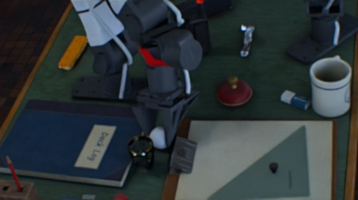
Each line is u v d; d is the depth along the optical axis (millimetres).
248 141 1485
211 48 1735
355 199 2458
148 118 1504
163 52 1410
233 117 1551
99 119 1569
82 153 1500
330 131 1473
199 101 1603
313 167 1409
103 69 1570
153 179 1451
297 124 1502
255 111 1555
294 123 1505
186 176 1438
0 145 1587
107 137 1525
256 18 1800
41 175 1491
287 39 1722
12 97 3123
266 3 1842
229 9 1843
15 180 1362
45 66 1775
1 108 3079
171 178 1442
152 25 1410
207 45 1704
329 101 1482
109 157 1481
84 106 1608
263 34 1748
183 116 1496
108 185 1453
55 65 1772
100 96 1645
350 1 1802
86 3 1509
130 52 1569
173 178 1442
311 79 1483
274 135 1488
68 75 1735
